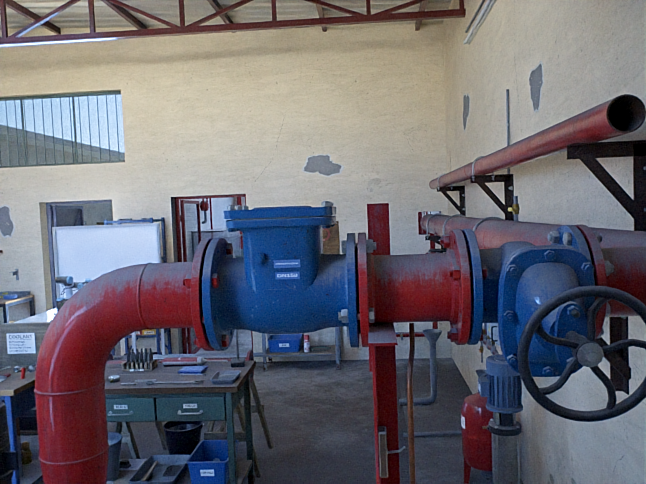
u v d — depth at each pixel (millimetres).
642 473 2203
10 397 3653
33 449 4960
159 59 7456
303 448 4754
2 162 8613
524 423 3924
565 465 3101
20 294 7611
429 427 5098
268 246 1423
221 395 3553
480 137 5077
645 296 1390
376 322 1488
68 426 1513
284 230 1417
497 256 1437
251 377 4262
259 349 7581
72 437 1517
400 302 1431
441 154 7274
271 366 7332
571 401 2970
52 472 1521
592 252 1362
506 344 1264
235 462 3581
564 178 2956
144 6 6699
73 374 1510
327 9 6748
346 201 7391
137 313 1483
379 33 7242
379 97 7287
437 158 7280
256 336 7574
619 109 1928
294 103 7366
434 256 1471
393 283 1430
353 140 7341
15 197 7696
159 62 7458
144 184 7563
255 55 7366
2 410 1901
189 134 7484
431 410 5520
